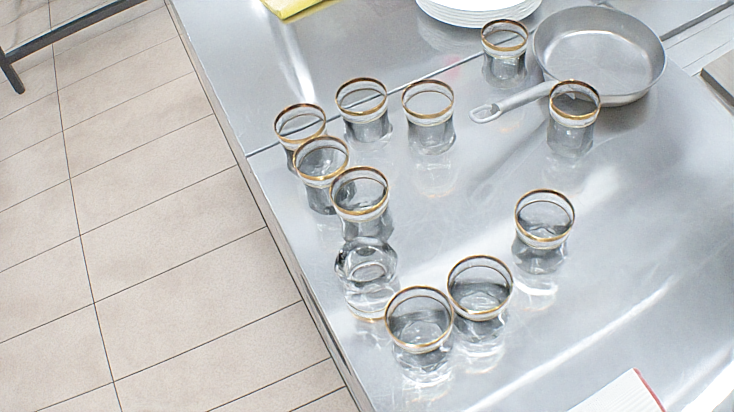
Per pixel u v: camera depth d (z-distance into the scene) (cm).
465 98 103.4
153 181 226.9
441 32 115.9
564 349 71.9
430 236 87.0
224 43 125.5
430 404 70.9
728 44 102.5
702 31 106.0
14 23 332.7
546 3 116.9
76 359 181.4
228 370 172.1
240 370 171.6
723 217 78.3
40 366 181.2
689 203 81.4
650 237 79.4
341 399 160.9
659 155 88.2
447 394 71.3
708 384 62.7
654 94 96.5
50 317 193.6
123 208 220.6
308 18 126.0
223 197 215.8
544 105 99.3
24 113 271.1
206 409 164.8
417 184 93.4
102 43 295.8
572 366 70.1
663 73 99.2
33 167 244.9
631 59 102.7
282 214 94.2
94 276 202.3
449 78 107.3
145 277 198.8
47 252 212.9
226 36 127.0
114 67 279.8
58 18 323.3
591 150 91.5
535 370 71.0
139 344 182.2
